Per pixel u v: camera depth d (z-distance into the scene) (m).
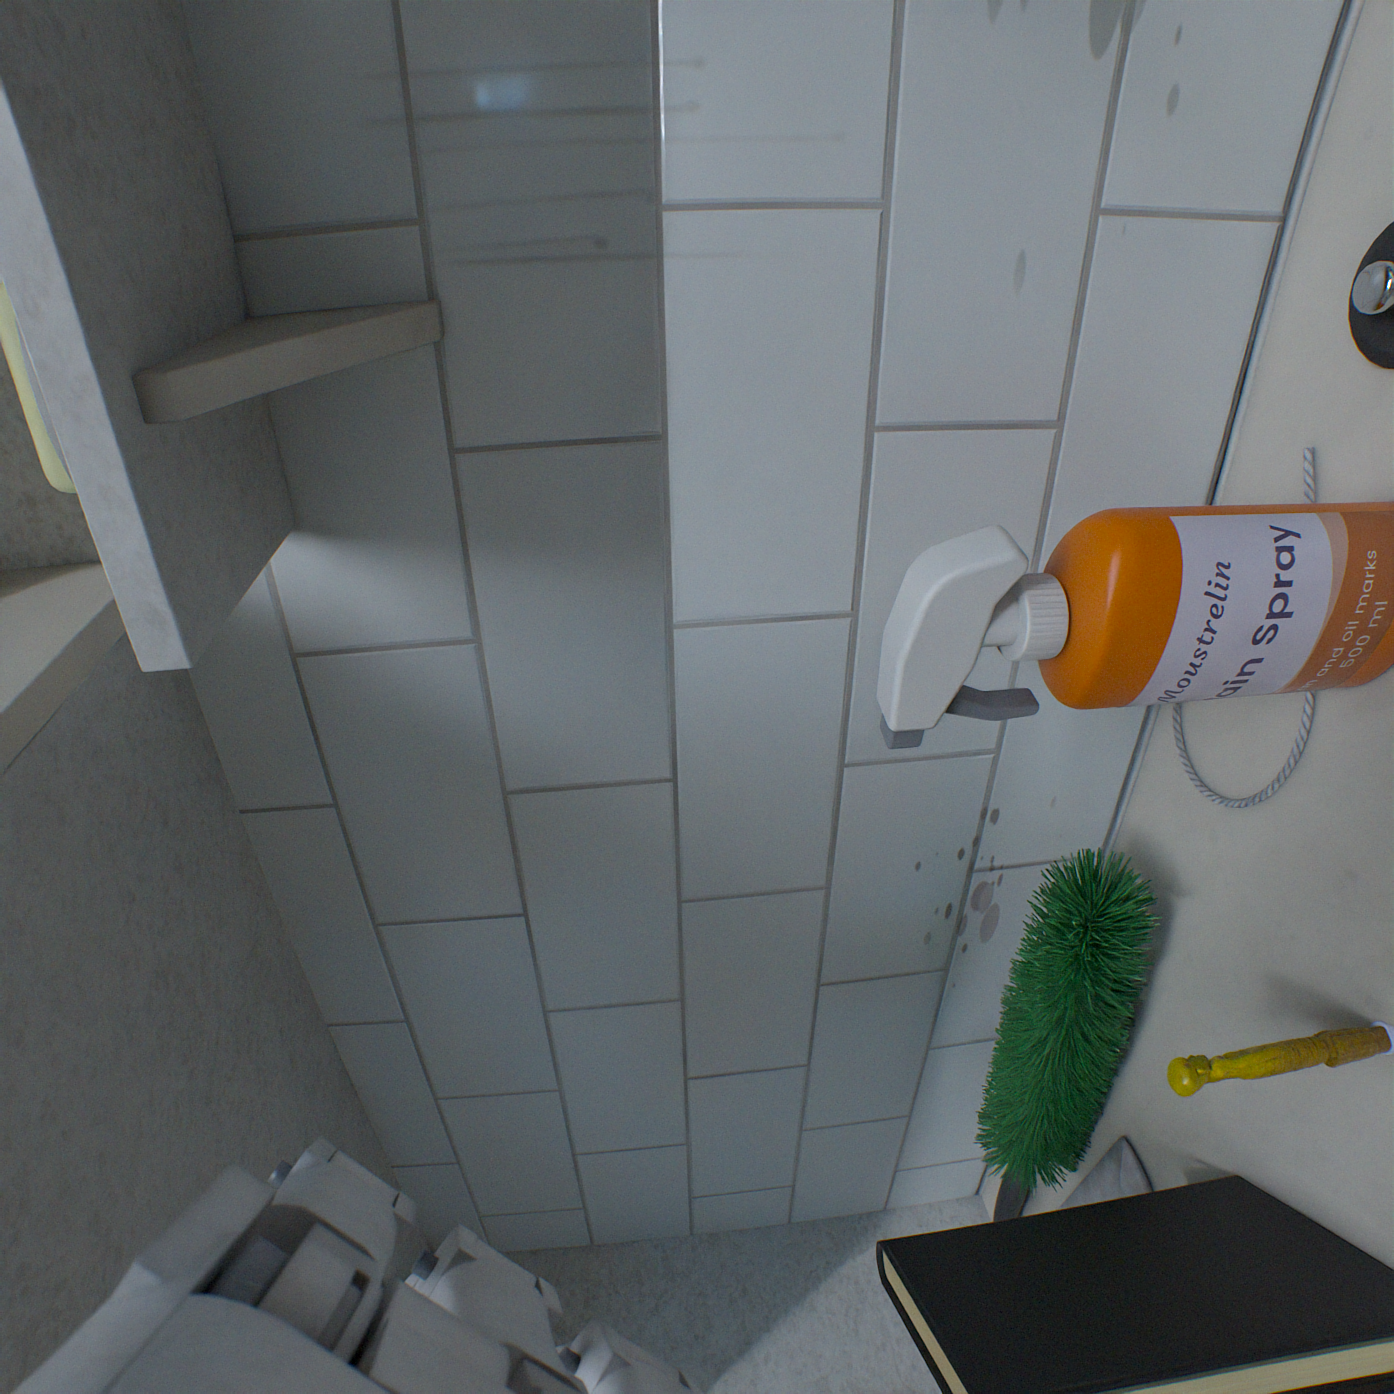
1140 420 0.423
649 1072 0.667
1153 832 0.530
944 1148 0.789
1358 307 0.315
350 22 0.301
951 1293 0.380
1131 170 0.358
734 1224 0.825
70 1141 0.303
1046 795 0.555
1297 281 0.373
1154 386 0.414
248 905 0.492
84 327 0.228
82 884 0.331
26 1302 0.270
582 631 0.455
